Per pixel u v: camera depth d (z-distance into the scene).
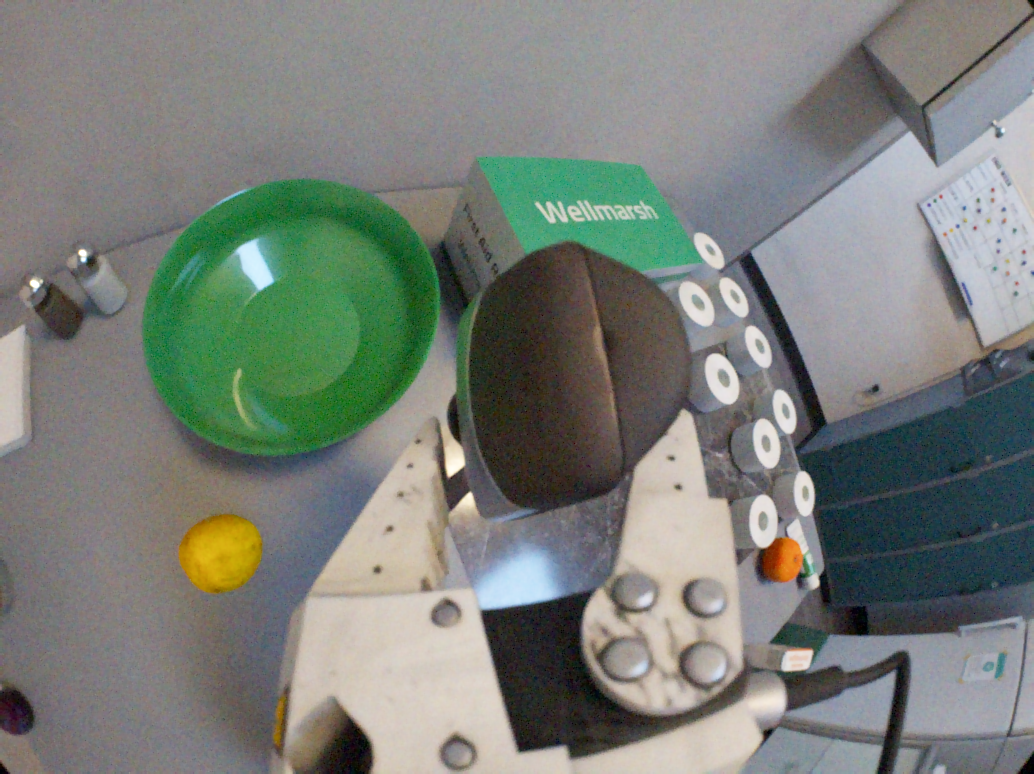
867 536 1.231
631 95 0.361
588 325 0.066
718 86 0.361
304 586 0.247
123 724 0.122
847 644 1.181
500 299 0.083
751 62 0.320
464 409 0.104
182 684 0.171
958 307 0.965
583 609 0.052
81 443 0.196
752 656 0.297
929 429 0.952
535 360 0.069
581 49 0.285
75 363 0.208
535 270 0.074
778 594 0.416
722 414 0.469
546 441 0.068
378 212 0.302
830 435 1.523
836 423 1.653
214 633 0.203
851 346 1.549
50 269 0.204
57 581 0.143
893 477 1.115
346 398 0.290
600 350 0.065
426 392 0.338
